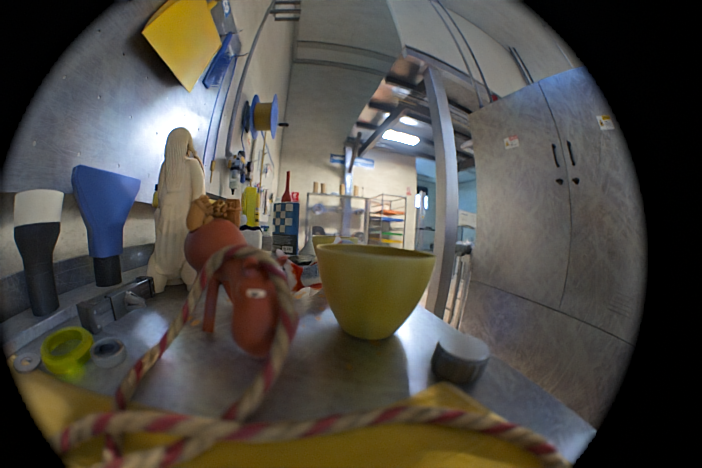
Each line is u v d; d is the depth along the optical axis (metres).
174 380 0.082
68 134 0.074
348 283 0.132
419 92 1.429
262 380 0.082
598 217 0.184
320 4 1.433
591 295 0.223
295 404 0.084
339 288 0.138
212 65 0.357
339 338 0.156
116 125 0.170
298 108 3.381
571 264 0.346
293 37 2.303
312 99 3.375
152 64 0.172
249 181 1.041
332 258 0.136
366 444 0.059
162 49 0.151
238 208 0.171
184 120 0.388
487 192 0.842
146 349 0.100
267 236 1.470
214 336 0.140
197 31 0.188
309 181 3.645
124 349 0.084
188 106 0.381
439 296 1.374
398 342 0.148
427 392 0.087
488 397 0.070
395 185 3.833
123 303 0.133
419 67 1.226
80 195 0.109
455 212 1.291
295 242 0.619
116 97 0.136
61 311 0.073
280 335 0.099
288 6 1.121
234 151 0.869
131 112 0.193
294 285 0.230
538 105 0.325
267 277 0.123
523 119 0.459
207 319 0.139
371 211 3.857
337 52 2.827
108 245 0.162
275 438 0.056
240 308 0.113
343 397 0.091
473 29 0.932
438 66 1.058
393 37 2.087
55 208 0.064
